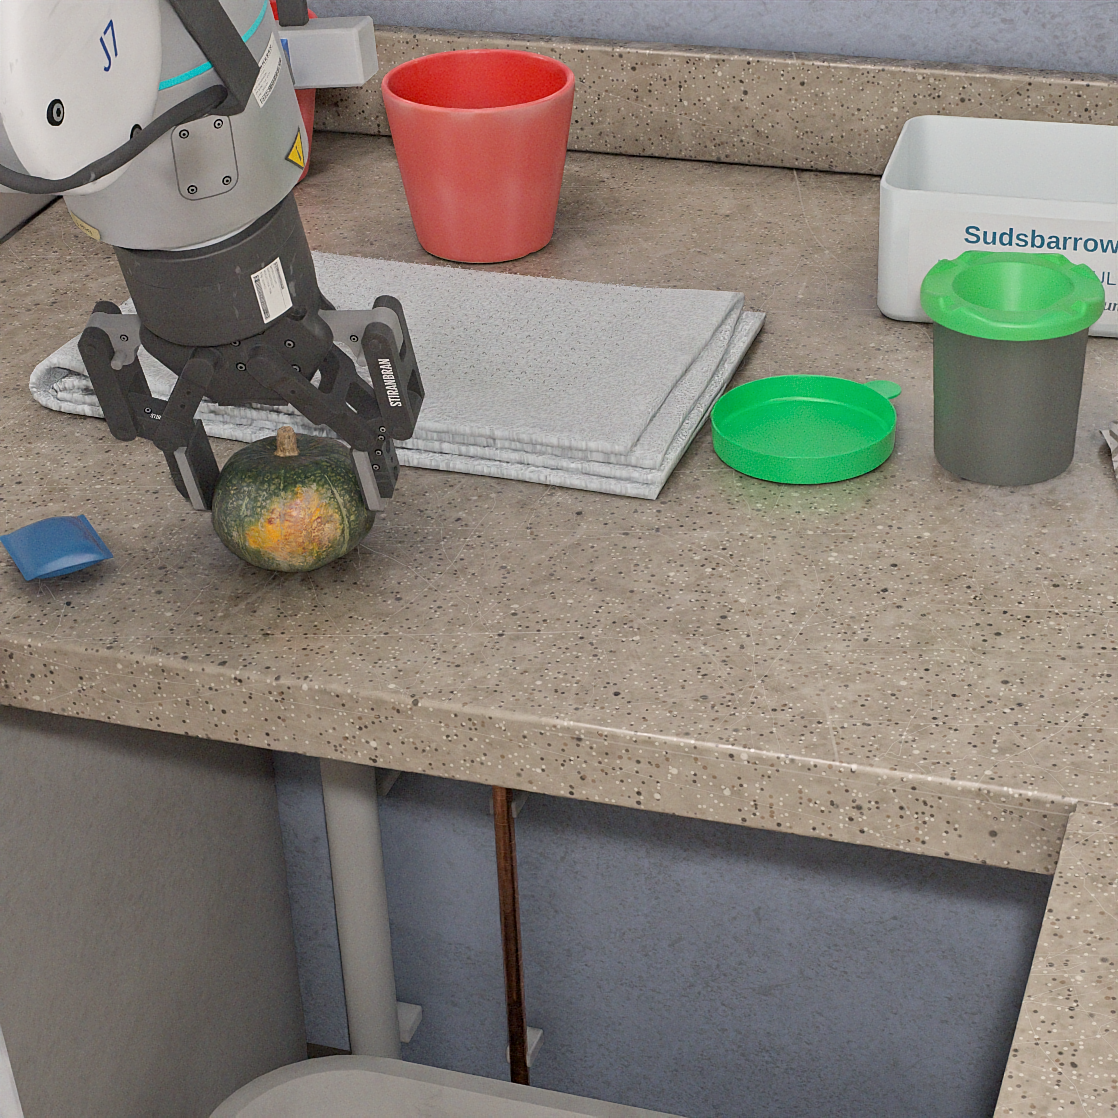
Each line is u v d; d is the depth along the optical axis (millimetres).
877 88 1424
